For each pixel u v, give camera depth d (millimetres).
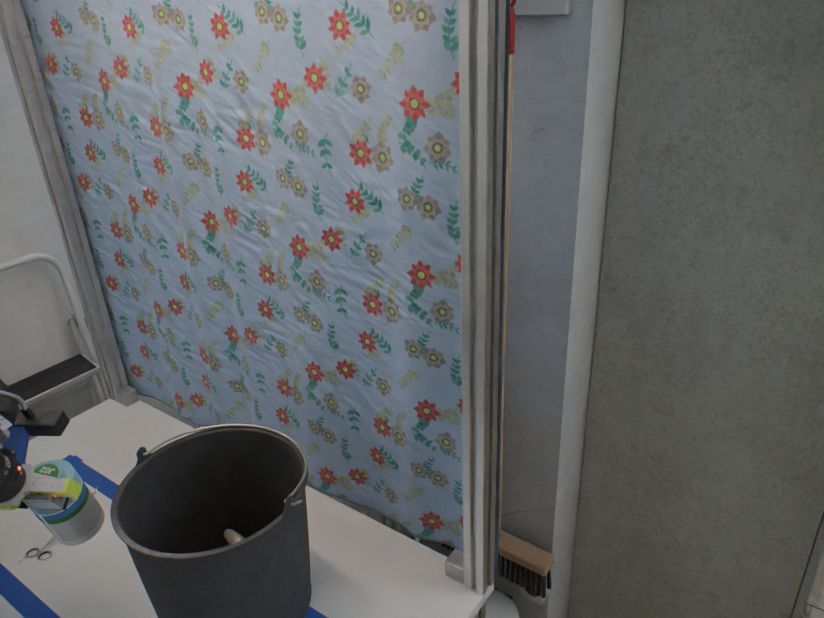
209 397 1514
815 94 1053
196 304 1379
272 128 1042
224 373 1426
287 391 1319
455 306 981
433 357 1041
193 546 1174
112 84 1257
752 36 1073
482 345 898
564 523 1635
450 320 997
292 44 948
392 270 1018
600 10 1087
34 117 1373
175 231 1330
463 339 914
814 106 1060
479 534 1058
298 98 982
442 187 905
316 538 1249
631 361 1439
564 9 1072
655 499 1544
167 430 1580
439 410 1084
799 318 1199
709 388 1356
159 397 1690
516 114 1211
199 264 1310
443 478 1150
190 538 1166
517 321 1394
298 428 1343
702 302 1294
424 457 1144
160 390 1669
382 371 1128
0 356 1864
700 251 1258
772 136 1111
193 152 1200
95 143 1384
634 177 1278
